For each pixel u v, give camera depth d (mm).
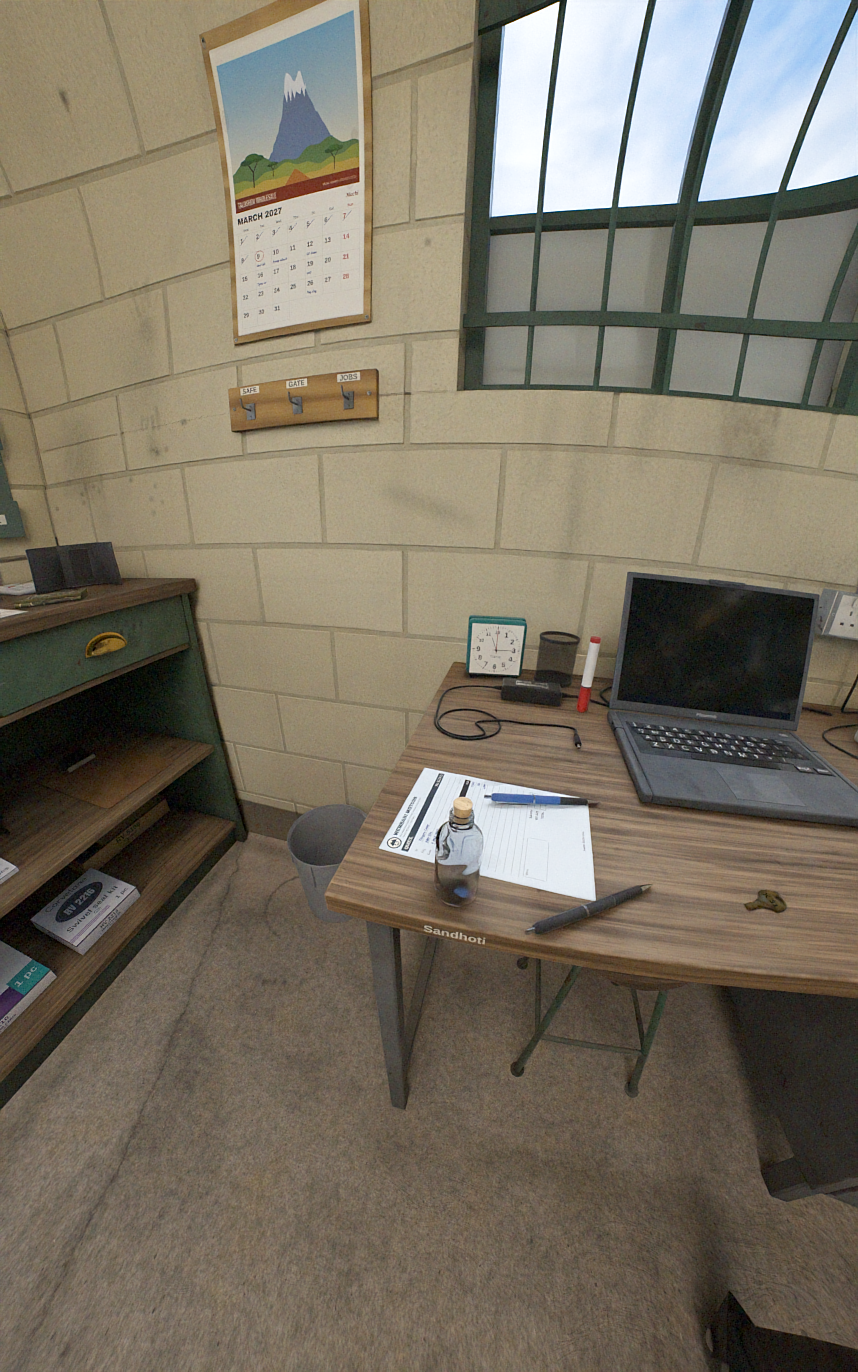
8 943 772
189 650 999
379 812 416
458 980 914
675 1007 835
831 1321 446
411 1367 403
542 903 315
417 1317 429
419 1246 482
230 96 522
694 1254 477
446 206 537
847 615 625
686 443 619
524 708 671
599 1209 519
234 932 994
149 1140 564
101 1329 421
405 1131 624
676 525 679
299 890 1142
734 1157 568
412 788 457
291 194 561
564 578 766
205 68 517
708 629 585
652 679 612
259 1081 680
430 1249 480
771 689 573
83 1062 655
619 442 645
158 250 644
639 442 637
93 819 800
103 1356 410
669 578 590
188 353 726
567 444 666
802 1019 547
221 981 866
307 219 574
